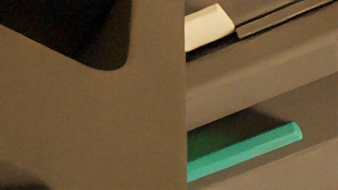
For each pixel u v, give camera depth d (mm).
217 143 430
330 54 380
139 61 53
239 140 426
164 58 55
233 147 410
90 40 64
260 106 427
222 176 425
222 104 403
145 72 52
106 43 59
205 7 384
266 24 373
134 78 51
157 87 52
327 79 418
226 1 382
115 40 57
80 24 63
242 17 378
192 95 378
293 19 370
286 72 386
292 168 422
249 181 427
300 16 370
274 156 418
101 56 59
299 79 403
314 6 367
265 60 369
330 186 432
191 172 415
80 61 64
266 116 425
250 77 376
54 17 63
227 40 388
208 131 433
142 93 50
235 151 409
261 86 395
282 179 427
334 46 371
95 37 63
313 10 369
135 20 56
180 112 51
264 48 370
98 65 59
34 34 65
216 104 400
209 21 361
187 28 361
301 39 365
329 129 412
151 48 55
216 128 432
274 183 428
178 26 59
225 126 431
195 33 369
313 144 413
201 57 381
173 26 58
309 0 368
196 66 379
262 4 375
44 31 64
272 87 402
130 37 54
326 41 364
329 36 362
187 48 384
